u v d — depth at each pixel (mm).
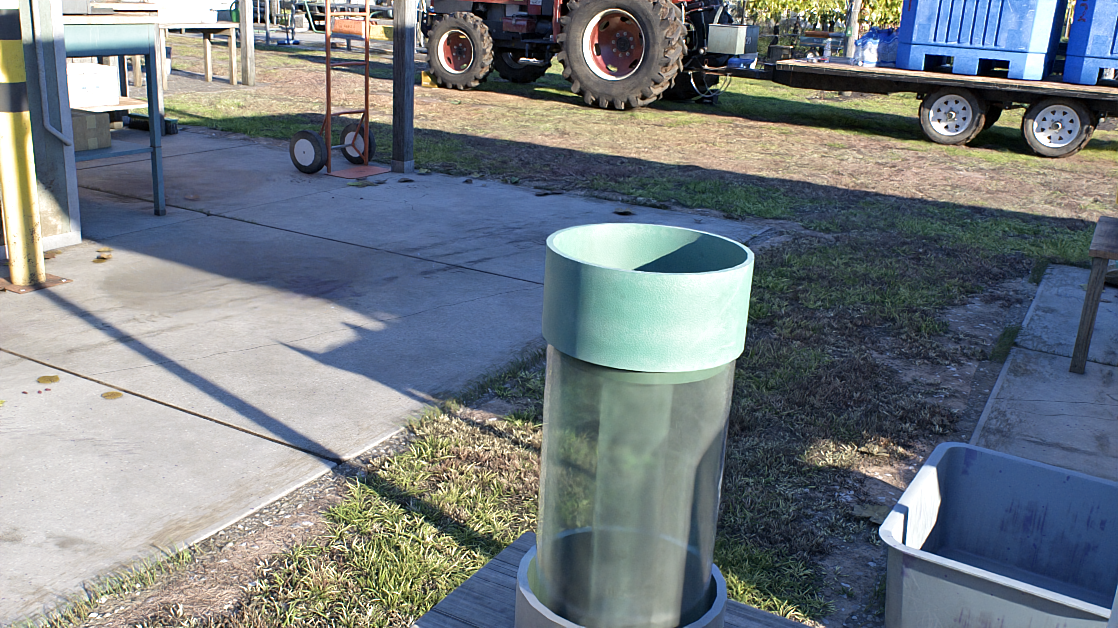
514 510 2358
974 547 2267
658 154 7334
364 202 5384
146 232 4555
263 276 4014
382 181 5899
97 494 2325
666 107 10247
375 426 2753
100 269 3984
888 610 1895
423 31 11444
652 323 452
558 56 9996
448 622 593
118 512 2255
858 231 5343
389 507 2330
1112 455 2836
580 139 7923
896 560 1846
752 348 3501
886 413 3012
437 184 5948
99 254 4181
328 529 2209
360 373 3108
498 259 4446
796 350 3452
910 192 6526
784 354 3438
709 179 6449
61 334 3285
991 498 2233
